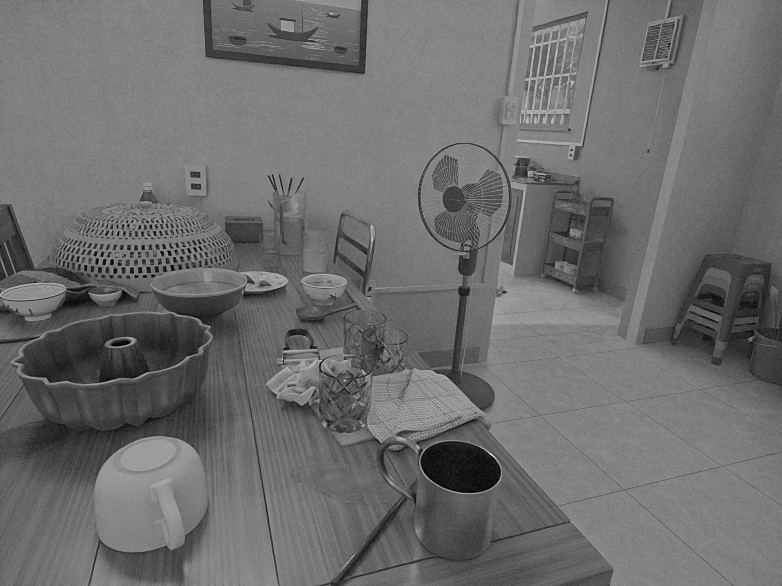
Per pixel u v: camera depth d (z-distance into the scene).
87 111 1.738
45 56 1.650
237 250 1.700
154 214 1.358
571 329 3.260
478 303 2.573
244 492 0.591
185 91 1.820
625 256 3.905
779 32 2.685
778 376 2.636
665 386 2.559
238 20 1.798
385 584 0.483
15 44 1.614
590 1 4.116
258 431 0.709
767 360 2.649
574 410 2.272
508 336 3.076
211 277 1.176
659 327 3.107
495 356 2.781
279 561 0.501
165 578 0.474
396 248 2.313
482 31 2.127
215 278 1.177
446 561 0.513
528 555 0.528
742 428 2.214
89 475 0.602
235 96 1.881
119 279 1.217
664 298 3.039
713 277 2.874
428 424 0.722
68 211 1.814
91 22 1.663
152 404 0.678
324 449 0.679
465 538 0.504
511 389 2.425
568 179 4.447
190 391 0.730
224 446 0.672
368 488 0.610
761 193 2.923
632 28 3.732
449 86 2.154
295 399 0.771
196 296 0.995
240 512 0.560
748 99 2.761
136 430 0.694
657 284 2.980
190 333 0.845
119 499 0.487
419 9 2.010
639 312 3.034
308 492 0.598
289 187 1.895
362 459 0.664
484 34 2.134
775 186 2.849
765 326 2.940
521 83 2.265
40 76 1.662
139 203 1.380
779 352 2.596
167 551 0.504
